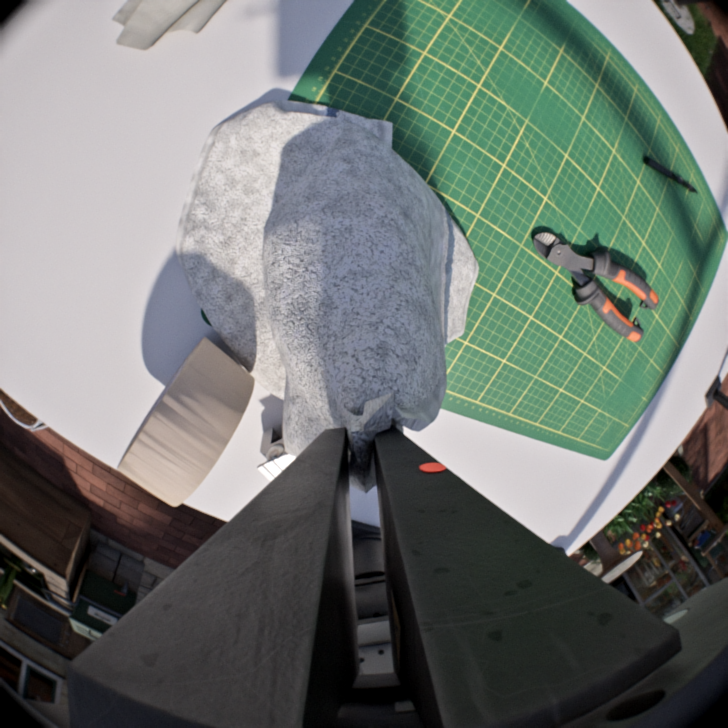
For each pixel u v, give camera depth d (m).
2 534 0.756
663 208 0.255
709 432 2.285
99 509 1.419
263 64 0.169
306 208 0.141
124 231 0.206
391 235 0.132
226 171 0.197
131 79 0.148
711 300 0.335
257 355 0.242
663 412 0.425
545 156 0.224
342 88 0.186
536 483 0.422
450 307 0.245
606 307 0.274
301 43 0.165
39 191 0.165
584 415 0.371
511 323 0.292
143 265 0.222
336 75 0.180
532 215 0.248
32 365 0.234
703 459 2.609
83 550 1.384
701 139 0.213
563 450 0.399
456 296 0.248
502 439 0.364
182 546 1.622
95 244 0.204
